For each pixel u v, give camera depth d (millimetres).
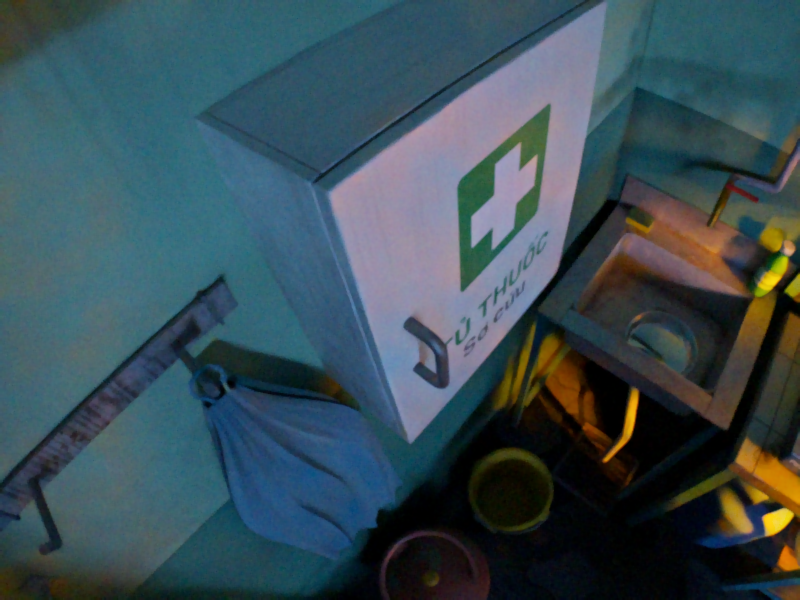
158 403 359
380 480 680
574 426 1651
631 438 1589
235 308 379
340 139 225
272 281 399
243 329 400
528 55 268
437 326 375
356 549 1117
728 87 790
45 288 237
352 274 250
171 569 493
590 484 1515
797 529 1082
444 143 250
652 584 1276
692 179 1002
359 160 212
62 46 181
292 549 769
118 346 301
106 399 303
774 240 926
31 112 186
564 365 1803
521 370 1490
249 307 392
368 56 279
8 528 278
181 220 296
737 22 688
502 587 1353
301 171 213
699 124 896
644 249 1147
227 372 411
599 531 1414
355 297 273
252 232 343
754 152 836
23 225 210
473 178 295
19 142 188
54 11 168
